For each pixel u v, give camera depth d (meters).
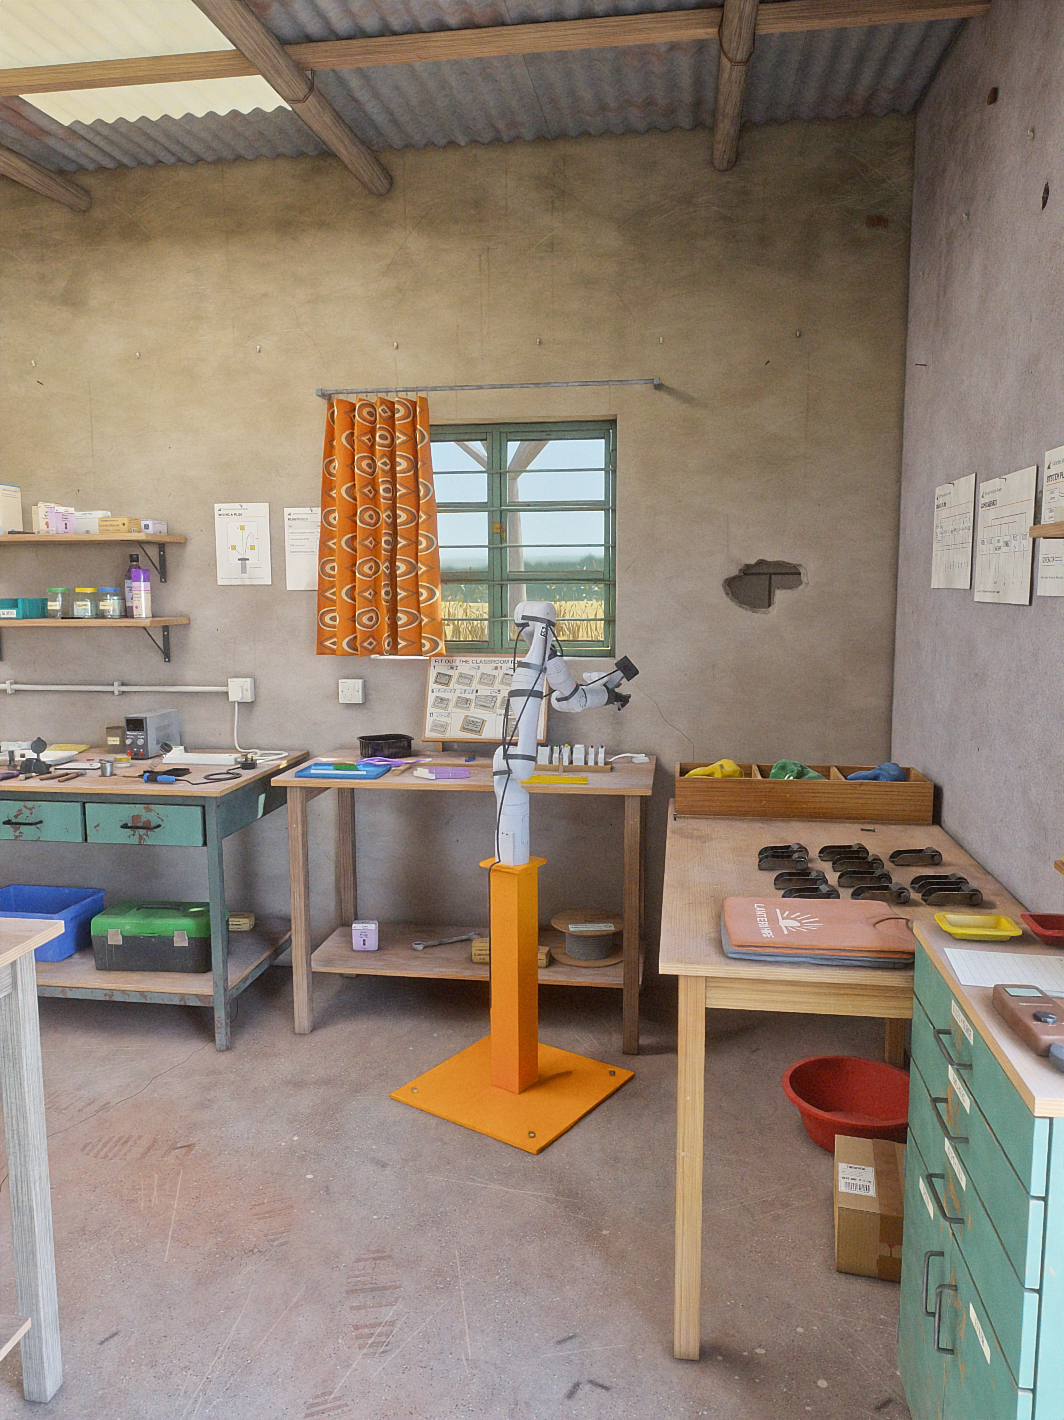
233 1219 2.374
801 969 1.778
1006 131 2.329
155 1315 2.063
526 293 3.505
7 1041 1.761
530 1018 2.945
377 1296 2.114
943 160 2.890
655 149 3.386
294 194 3.579
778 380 3.417
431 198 3.513
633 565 3.562
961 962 1.534
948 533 2.765
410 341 3.582
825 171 3.317
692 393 3.463
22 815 3.208
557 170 3.441
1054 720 1.975
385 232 3.550
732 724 3.579
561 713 3.664
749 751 3.582
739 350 3.423
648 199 3.409
